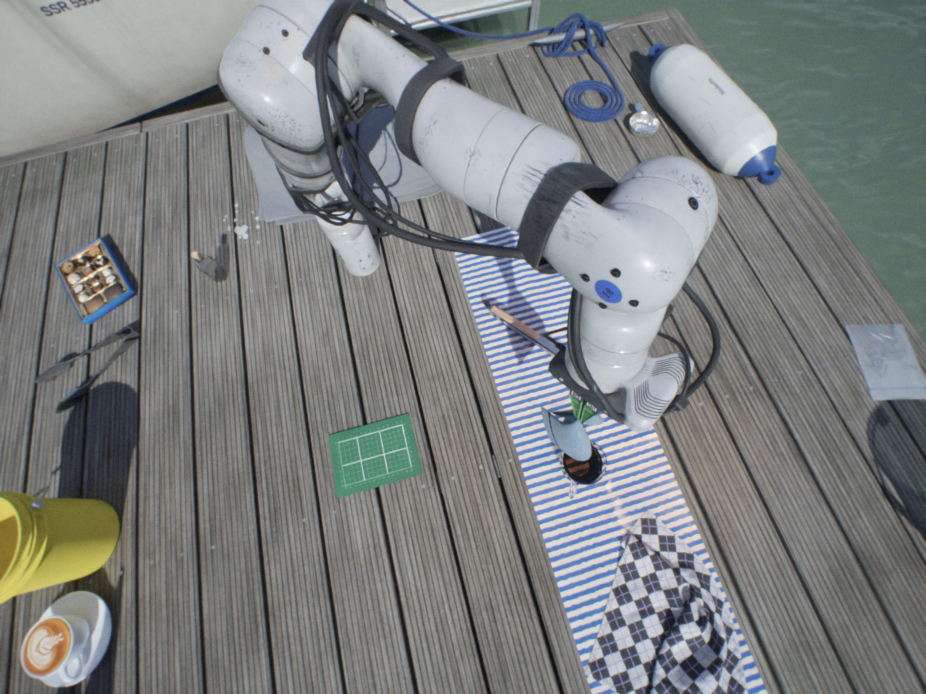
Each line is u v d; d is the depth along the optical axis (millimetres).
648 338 302
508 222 265
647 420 337
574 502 773
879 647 674
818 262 946
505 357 881
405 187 1026
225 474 808
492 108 248
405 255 982
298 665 690
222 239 1014
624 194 229
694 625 670
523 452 808
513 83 1187
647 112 1132
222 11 1458
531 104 1154
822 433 806
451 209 1027
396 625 708
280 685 680
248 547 759
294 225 1023
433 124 255
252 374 884
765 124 918
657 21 1275
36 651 651
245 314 937
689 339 885
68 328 936
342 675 693
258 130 319
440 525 765
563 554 741
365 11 272
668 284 215
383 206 282
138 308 951
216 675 687
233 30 1542
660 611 703
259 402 861
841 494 764
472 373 871
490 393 854
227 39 1565
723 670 662
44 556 625
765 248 964
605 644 687
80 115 1561
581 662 681
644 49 1229
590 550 743
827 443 798
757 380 848
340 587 732
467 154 248
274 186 1038
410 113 261
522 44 1249
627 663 677
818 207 1002
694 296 387
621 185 240
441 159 260
